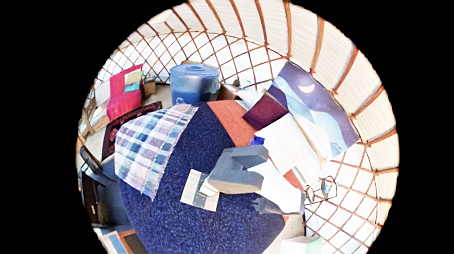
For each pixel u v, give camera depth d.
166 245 0.283
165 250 0.261
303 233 1.257
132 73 0.612
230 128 0.881
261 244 0.474
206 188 0.350
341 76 0.380
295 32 0.302
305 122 1.132
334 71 0.421
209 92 1.122
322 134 0.991
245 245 0.445
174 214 0.401
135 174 0.375
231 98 1.325
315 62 0.545
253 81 1.452
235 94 1.264
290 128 0.796
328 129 0.893
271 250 0.953
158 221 0.338
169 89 1.714
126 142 0.406
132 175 0.359
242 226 0.508
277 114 0.871
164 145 0.548
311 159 0.886
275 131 0.807
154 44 0.582
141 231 0.249
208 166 0.621
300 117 1.159
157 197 0.400
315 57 0.468
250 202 0.608
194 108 0.811
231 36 0.857
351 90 0.370
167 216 0.377
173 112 0.695
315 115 0.976
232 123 0.927
